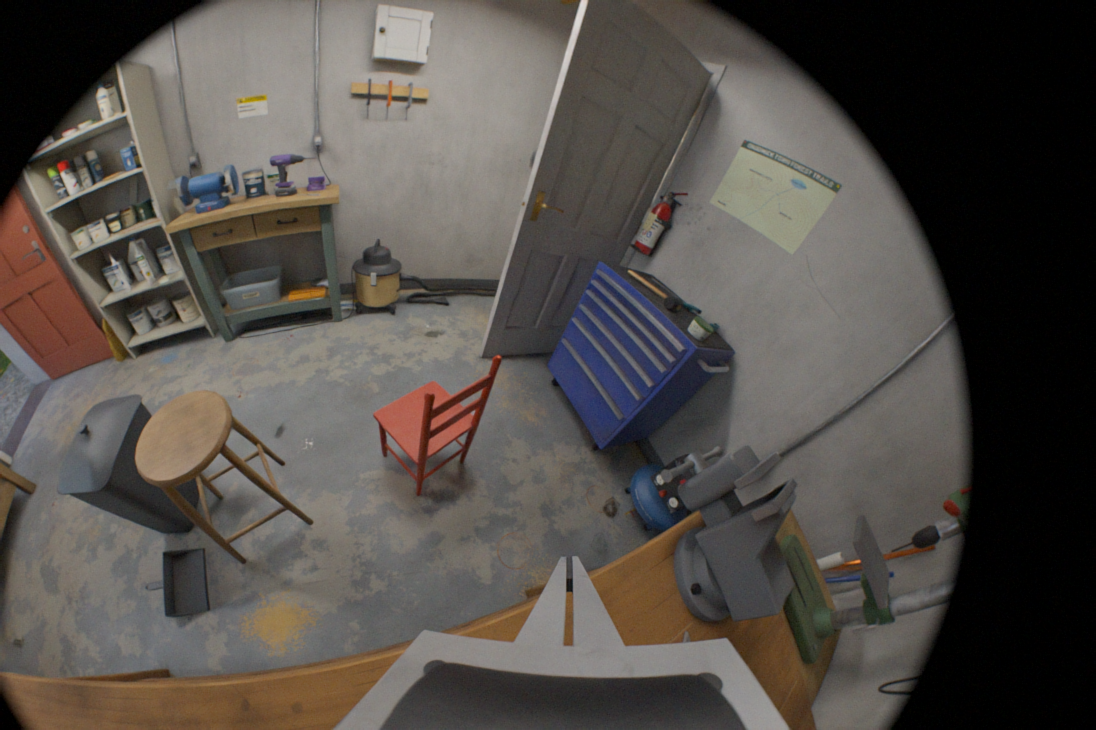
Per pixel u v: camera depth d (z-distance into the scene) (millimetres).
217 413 650
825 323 574
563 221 1161
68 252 653
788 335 734
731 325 973
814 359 654
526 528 1287
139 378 1342
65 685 109
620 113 686
